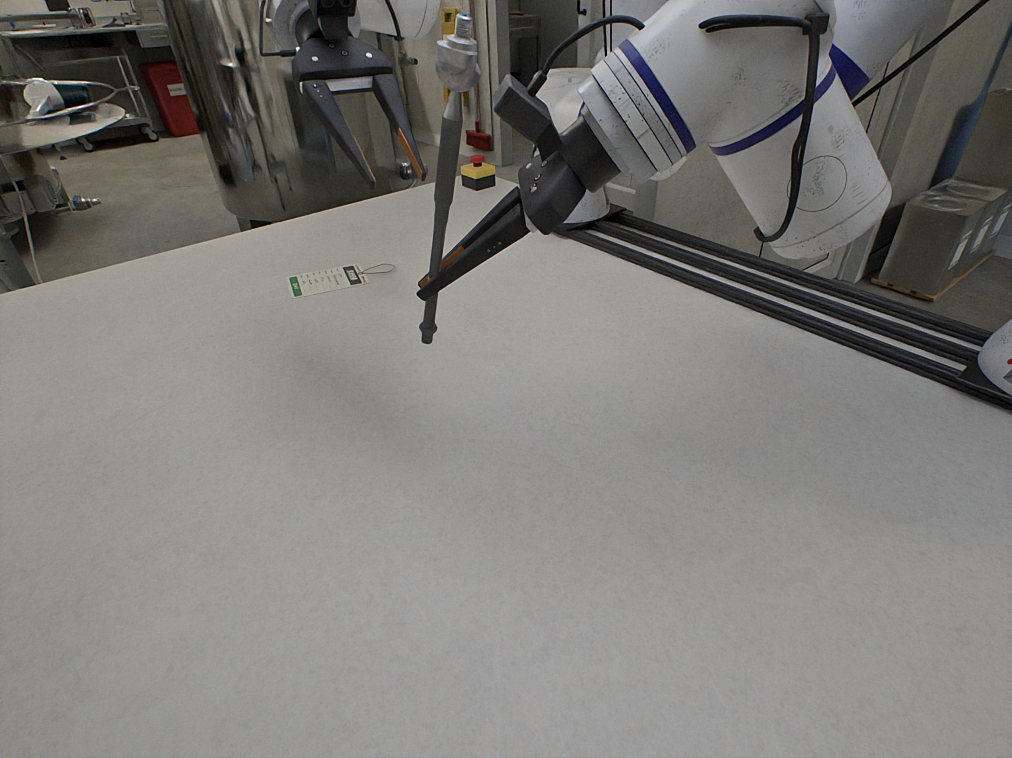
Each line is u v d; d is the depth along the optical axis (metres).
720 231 1.746
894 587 0.554
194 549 0.613
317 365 0.893
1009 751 0.438
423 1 0.723
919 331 0.888
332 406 0.808
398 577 0.577
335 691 0.488
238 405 0.816
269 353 0.925
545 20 5.212
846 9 0.497
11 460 0.735
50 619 0.550
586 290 1.074
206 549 0.612
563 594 0.557
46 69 4.624
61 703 0.486
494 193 1.549
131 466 0.720
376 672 0.500
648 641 0.516
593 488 0.668
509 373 0.862
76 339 0.978
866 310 0.986
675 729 0.457
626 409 0.785
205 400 0.827
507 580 0.571
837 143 0.432
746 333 0.936
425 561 0.592
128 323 1.018
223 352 0.932
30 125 1.866
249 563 0.596
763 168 0.449
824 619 0.529
